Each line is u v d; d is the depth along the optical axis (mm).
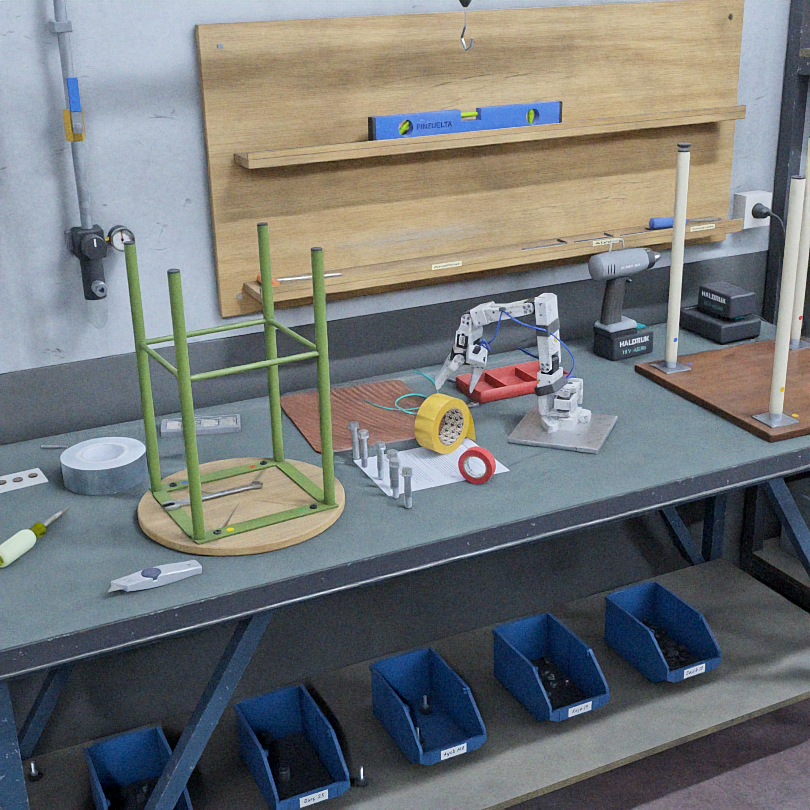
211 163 2285
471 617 2972
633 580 3183
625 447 2214
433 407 2160
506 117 2478
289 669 2776
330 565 1817
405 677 2545
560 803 2563
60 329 2279
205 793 2319
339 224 2446
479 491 2050
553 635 2661
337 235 2452
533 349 2757
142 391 1960
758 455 2167
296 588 1799
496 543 1945
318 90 2333
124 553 1867
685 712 2529
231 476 2084
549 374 2257
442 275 2466
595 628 2845
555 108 2523
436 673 2538
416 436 2182
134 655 2581
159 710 2654
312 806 2278
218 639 2663
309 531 1890
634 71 2643
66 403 2332
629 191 2742
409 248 2536
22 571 1820
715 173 2837
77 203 2217
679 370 2540
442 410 2156
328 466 1936
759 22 2776
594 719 2513
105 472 2058
